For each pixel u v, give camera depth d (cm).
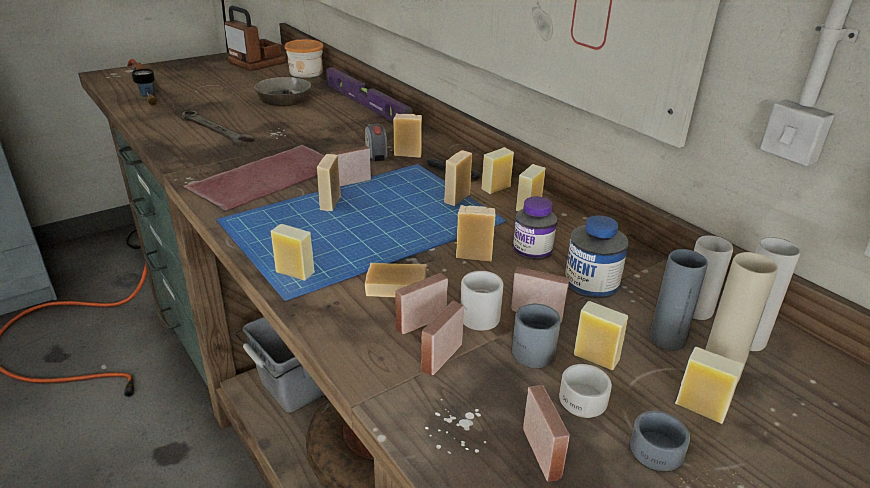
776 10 90.5
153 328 235.9
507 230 121.8
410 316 94.7
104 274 263.8
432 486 73.6
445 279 95.6
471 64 147.3
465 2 137.6
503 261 112.8
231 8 196.4
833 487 75.0
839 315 93.4
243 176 138.1
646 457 75.4
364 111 172.7
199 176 138.2
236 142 151.7
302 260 104.0
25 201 268.2
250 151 149.6
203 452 189.6
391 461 77.1
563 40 118.5
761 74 94.6
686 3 97.1
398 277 104.0
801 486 75.0
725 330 84.3
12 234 228.4
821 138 88.8
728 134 101.3
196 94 180.7
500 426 81.2
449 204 129.2
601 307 89.3
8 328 234.9
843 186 90.0
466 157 126.8
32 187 267.4
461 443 78.8
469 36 139.7
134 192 200.9
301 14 210.5
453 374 88.9
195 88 184.9
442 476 74.8
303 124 164.1
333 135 158.7
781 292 89.0
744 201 102.4
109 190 285.1
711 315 100.3
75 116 264.9
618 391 86.8
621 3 106.2
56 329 234.7
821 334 96.4
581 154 127.6
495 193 134.4
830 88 87.8
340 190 133.3
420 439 79.2
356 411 82.9
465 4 137.8
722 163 103.6
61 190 274.1
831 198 91.7
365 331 96.2
